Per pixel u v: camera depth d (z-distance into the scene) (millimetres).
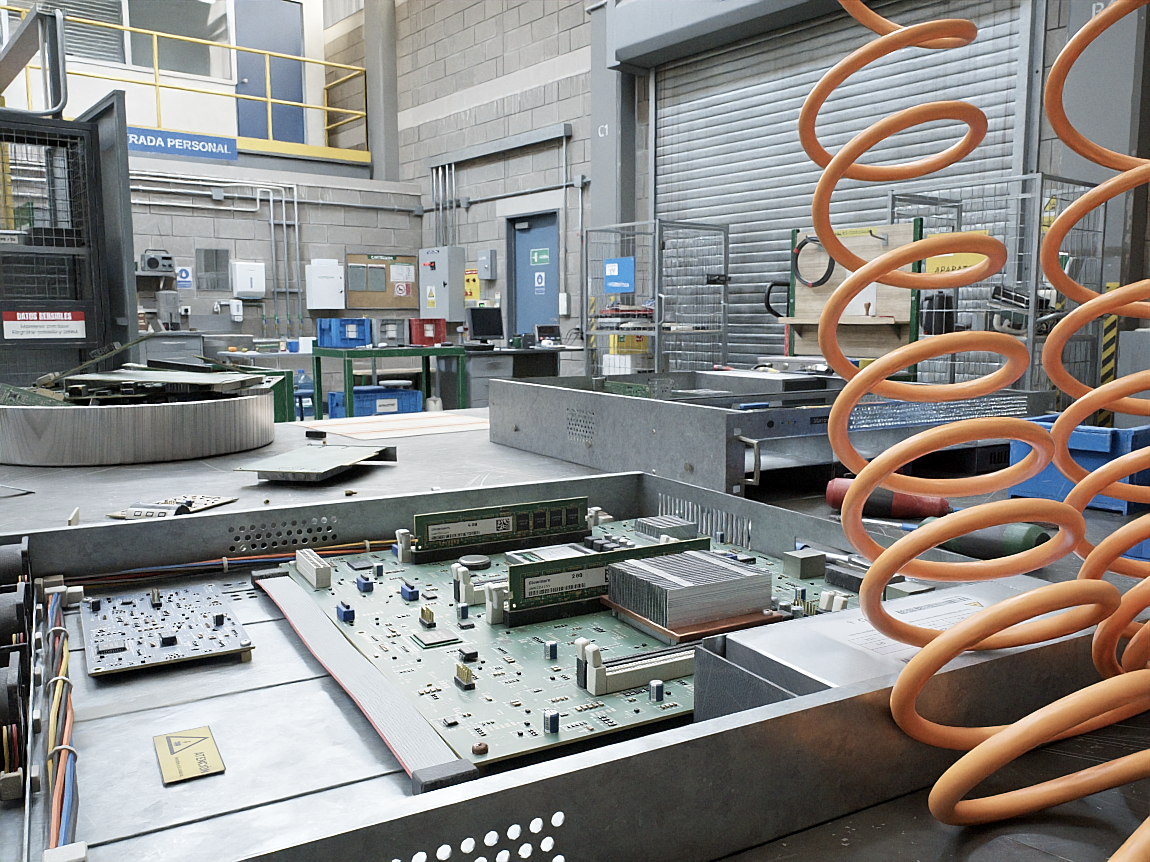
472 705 405
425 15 10542
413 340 7403
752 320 7099
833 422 393
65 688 418
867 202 6257
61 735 370
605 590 536
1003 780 357
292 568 626
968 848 312
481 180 9917
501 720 390
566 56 8673
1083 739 392
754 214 7009
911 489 416
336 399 7123
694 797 297
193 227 9389
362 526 690
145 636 494
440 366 7865
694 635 464
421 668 448
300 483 996
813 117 458
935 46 486
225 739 391
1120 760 317
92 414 1101
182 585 615
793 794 318
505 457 1175
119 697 435
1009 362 391
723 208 7241
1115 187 416
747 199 7051
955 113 417
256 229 9773
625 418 1026
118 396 1171
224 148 9570
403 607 542
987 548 664
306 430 1461
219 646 479
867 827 324
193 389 1226
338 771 363
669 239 7725
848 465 411
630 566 512
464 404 7455
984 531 668
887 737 338
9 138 4285
